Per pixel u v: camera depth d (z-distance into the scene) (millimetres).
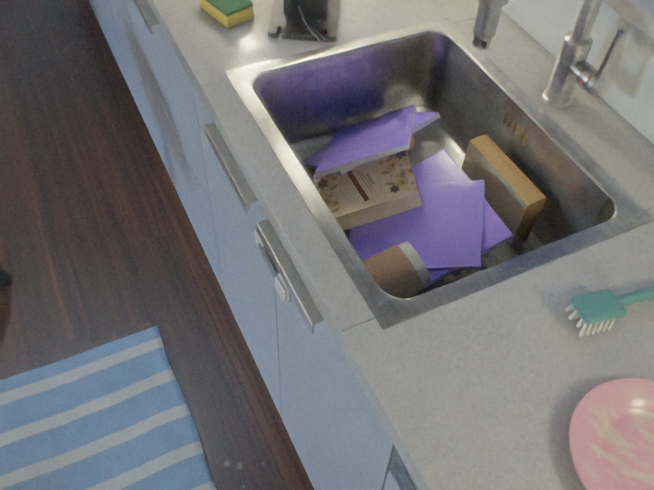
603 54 1139
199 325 1894
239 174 1069
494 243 1079
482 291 893
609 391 785
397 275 1009
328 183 1191
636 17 1023
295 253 922
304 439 1413
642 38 1055
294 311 1111
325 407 1130
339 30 1268
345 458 1116
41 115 2426
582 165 1059
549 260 931
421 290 1123
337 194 1171
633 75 1095
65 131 2378
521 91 1174
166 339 1859
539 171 1158
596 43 1145
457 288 892
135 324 1885
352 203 1150
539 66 1227
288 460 1658
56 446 1645
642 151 1091
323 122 1322
